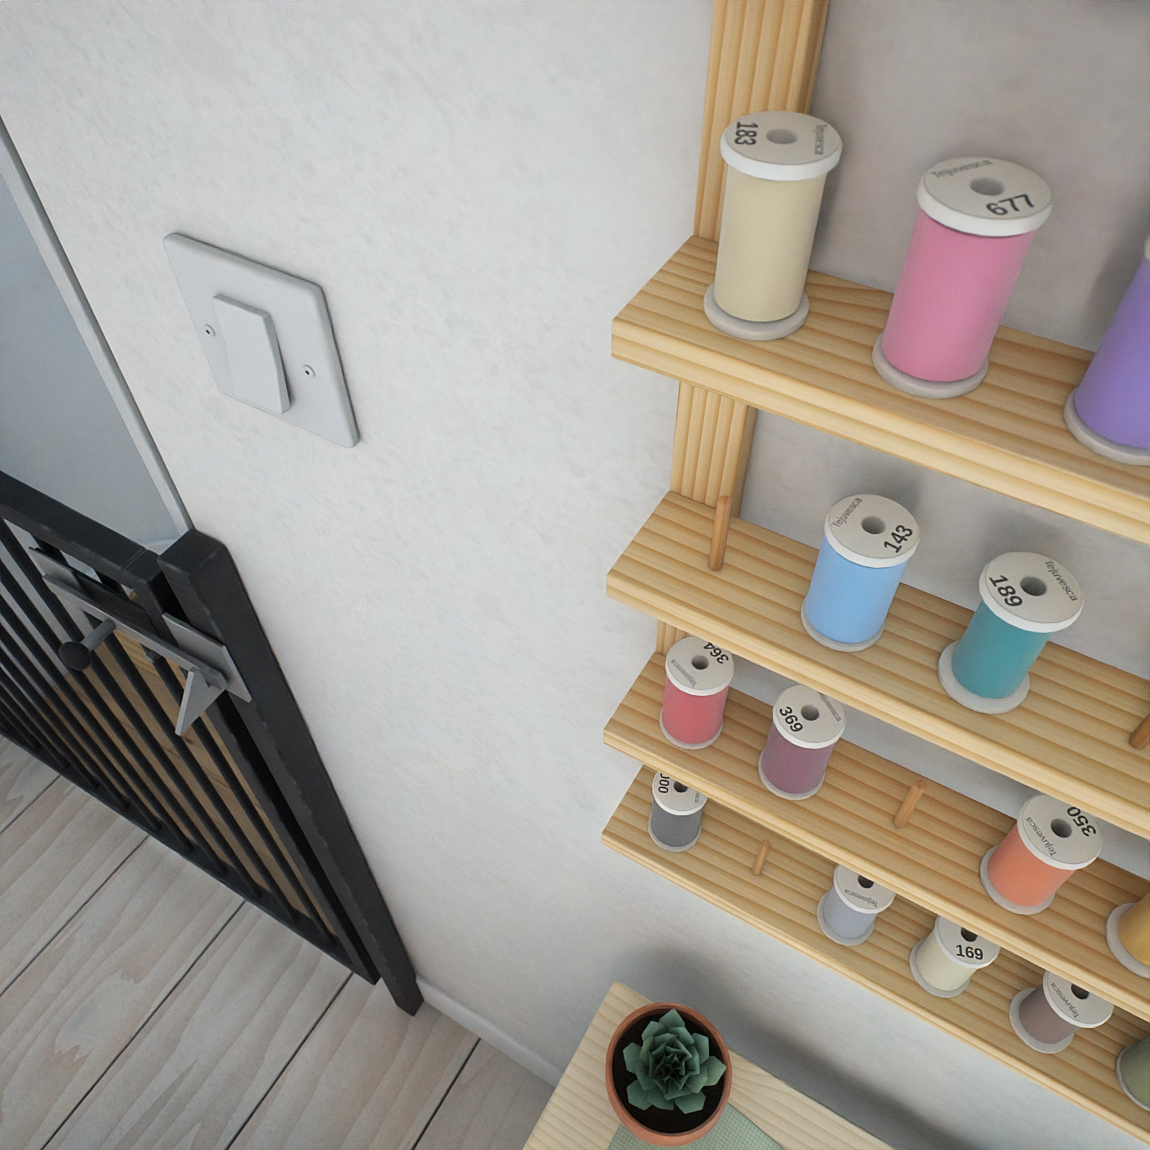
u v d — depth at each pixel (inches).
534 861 28.95
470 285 13.50
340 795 35.36
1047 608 9.75
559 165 11.33
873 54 8.72
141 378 20.80
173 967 56.14
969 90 8.51
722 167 9.65
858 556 10.27
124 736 44.30
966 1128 25.34
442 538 18.70
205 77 13.45
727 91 9.09
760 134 8.12
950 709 11.01
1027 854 12.51
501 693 22.10
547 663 19.94
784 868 17.94
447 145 12.01
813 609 11.45
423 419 16.31
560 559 17.03
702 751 15.14
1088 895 13.56
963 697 10.97
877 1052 24.98
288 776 32.08
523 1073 52.17
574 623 18.28
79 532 27.04
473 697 23.08
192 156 14.77
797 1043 27.72
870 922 16.52
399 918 44.52
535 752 23.37
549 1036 44.90
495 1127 50.53
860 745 16.11
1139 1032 16.02
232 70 13.08
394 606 21.93
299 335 15.92
